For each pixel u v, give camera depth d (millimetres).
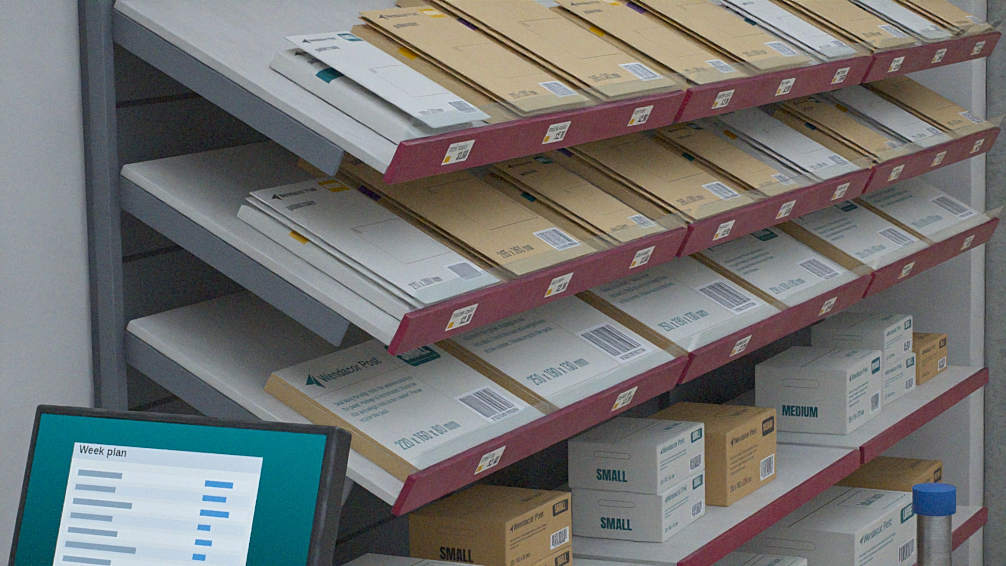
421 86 3289
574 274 3588
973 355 5962
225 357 3323
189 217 3239
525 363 3683
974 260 5934
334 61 3228
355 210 3360
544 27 3849
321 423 3252
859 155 4943
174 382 3277
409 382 3436
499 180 3819
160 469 2610
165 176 3297
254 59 3258
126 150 3330
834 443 4971
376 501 4003
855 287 4768
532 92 3494
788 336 5776
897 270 5021
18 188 3154
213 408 3257
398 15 3556
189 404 3495
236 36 3313
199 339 3339
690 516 4329
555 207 3784
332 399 3277
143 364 3293
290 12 3520
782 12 4729
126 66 3322
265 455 2565
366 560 3594
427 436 3301
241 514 2559
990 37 5571
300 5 3572
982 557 6116
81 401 3297
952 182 5905
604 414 3738
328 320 3170
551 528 3806
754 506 4453
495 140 3339
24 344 3179
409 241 3342
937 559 3634
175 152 3437
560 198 3796
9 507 3165
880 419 5199
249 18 3410
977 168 5924
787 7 4914
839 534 5018
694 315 4205
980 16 5891
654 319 4101
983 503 6103
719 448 4442
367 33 3503
